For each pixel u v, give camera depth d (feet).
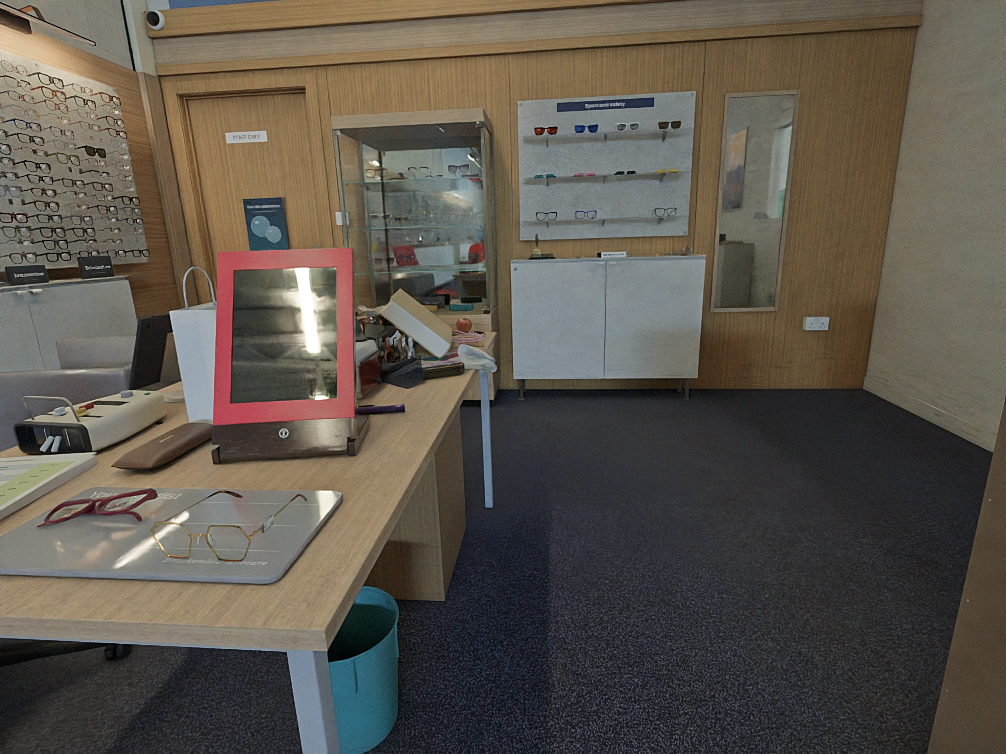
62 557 2.005
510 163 11.341
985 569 2.856
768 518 6.656
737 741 3.769
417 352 5.607
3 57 8.022
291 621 1.676
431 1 10.555
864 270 11.215
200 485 2.648
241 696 4.272
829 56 10.292
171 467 2.875
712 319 11.770
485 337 6.252
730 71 10.515
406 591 5.315
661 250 11.501
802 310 11.541
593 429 9.871
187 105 11.867
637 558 5.921
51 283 8.144
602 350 11.182
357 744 3.722
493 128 11.196
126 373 5.394
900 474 7.719
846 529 6.362
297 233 12.408
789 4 10.104
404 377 4.412
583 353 11.237
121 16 10.782
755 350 11.854
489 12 10.526
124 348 7.184
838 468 7.972
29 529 2.214
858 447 8.705
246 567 1.908
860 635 4.709
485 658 4.581
